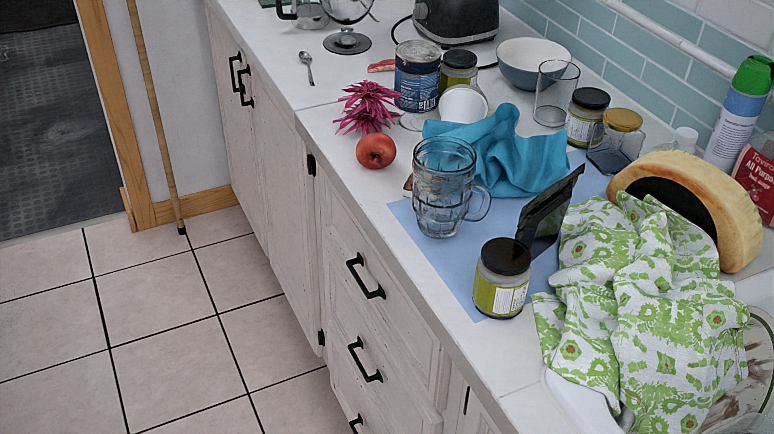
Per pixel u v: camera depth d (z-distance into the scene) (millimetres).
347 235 1355
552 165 1124
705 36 1205
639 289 930
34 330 2090
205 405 1905
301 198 1577
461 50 1359
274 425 1863
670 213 1028
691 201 1024
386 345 1297
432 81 1317
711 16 1182
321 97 1392
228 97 2099
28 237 2395
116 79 2079
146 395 1925
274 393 1940
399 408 1344
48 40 3507
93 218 2483
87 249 2363
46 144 2821
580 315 926
